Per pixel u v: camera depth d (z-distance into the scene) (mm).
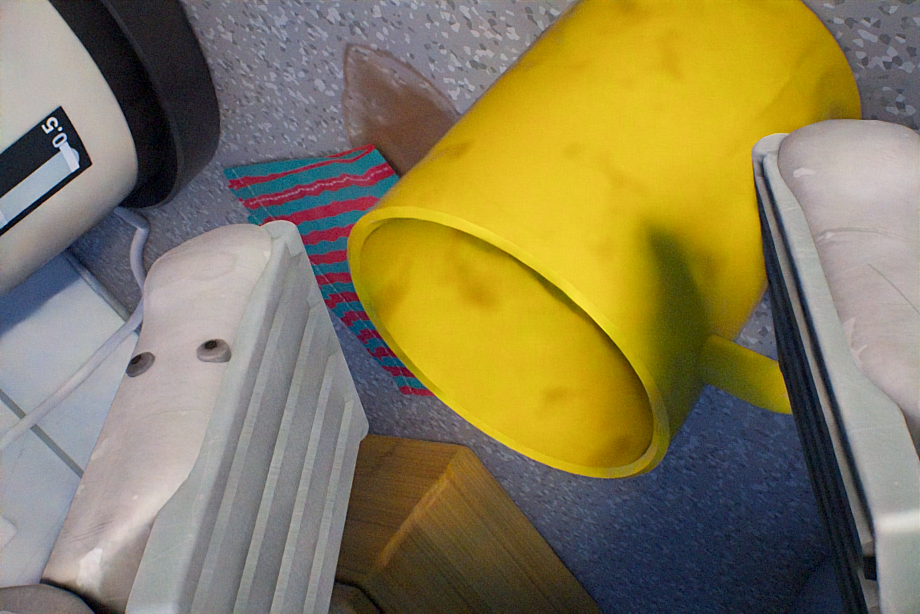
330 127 462
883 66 300
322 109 456
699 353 272
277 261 115
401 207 271
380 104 433
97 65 455
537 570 605
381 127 441
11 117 439
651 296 261
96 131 464
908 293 92
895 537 78
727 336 282
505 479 587
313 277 122
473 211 261
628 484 521
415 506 570
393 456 612
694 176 272
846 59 302
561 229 258
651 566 562
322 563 113
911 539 78
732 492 477
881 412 85
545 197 262
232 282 112
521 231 257
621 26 291
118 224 644
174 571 88
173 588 87
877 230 98
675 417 271
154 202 538
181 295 113
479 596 585
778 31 292
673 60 283
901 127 109
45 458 699
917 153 105
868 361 88
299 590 106
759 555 499
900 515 78
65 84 449
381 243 304
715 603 551
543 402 323
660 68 281
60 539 94
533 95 282
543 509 586
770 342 399
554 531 596
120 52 461
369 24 405
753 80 285
